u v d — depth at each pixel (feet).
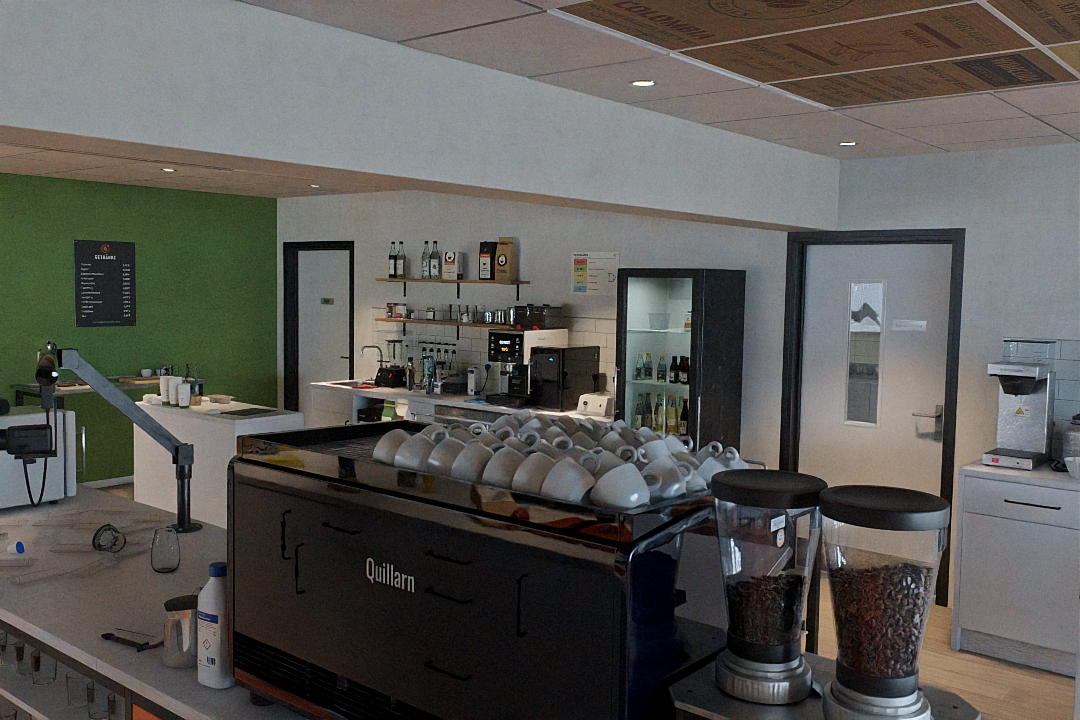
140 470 21.720
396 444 5.660
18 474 11.687
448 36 9.734
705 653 4.956
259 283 30.048
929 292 18.185
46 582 9.049
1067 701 13.959
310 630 5.969
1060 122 14.232
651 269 19.266
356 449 6.740
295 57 9.168
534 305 23.857
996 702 13.855
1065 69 10.979
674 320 20.954
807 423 19.838
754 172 16.188
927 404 18.302
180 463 10.835
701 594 4.892
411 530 5.346
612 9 8.796
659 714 4.666
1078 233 16.272
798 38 9.727
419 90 10.381
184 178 24.638
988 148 16.925
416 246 26.436
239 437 6.460
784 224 17.161
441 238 25.809
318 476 5.937
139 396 27.312
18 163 22.121
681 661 4.783
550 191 12.156
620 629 4.460
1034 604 14.982
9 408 11.662
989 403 17.268
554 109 12.118
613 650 4.492
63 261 25.511
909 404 18.513
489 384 24.941
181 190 27.901
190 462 10.927
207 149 8.532
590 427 5.984
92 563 9.653
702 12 8.848
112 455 26.828
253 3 8.716
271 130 9.014
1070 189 16.319
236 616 6.478
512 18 9.068
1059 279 16.480
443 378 25.250
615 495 4.661
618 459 5.100
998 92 12.152
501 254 23.954
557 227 23.287
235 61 8.691
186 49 8.330
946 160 17.545
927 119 14.096
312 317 30.067
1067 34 9.483
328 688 6.363
